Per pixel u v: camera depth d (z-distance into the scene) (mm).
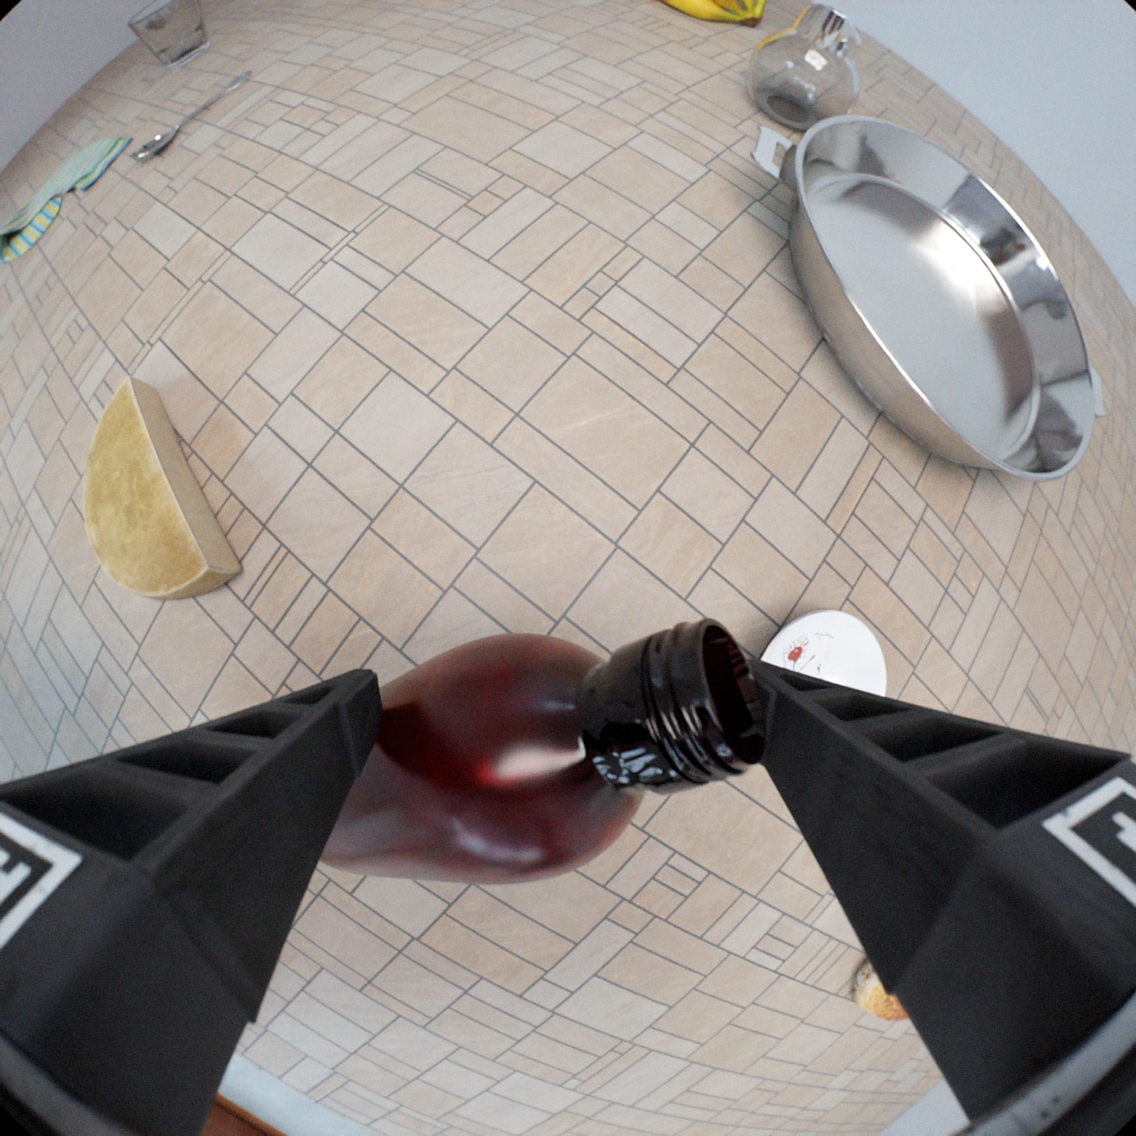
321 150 233
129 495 182
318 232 228
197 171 225
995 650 244
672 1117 203
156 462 184
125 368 213
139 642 204
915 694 236
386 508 221
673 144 251
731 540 233
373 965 202
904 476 245
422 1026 200
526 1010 206
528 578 224
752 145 258
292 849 52
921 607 240
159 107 226
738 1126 205
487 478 226
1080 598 256
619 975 212
